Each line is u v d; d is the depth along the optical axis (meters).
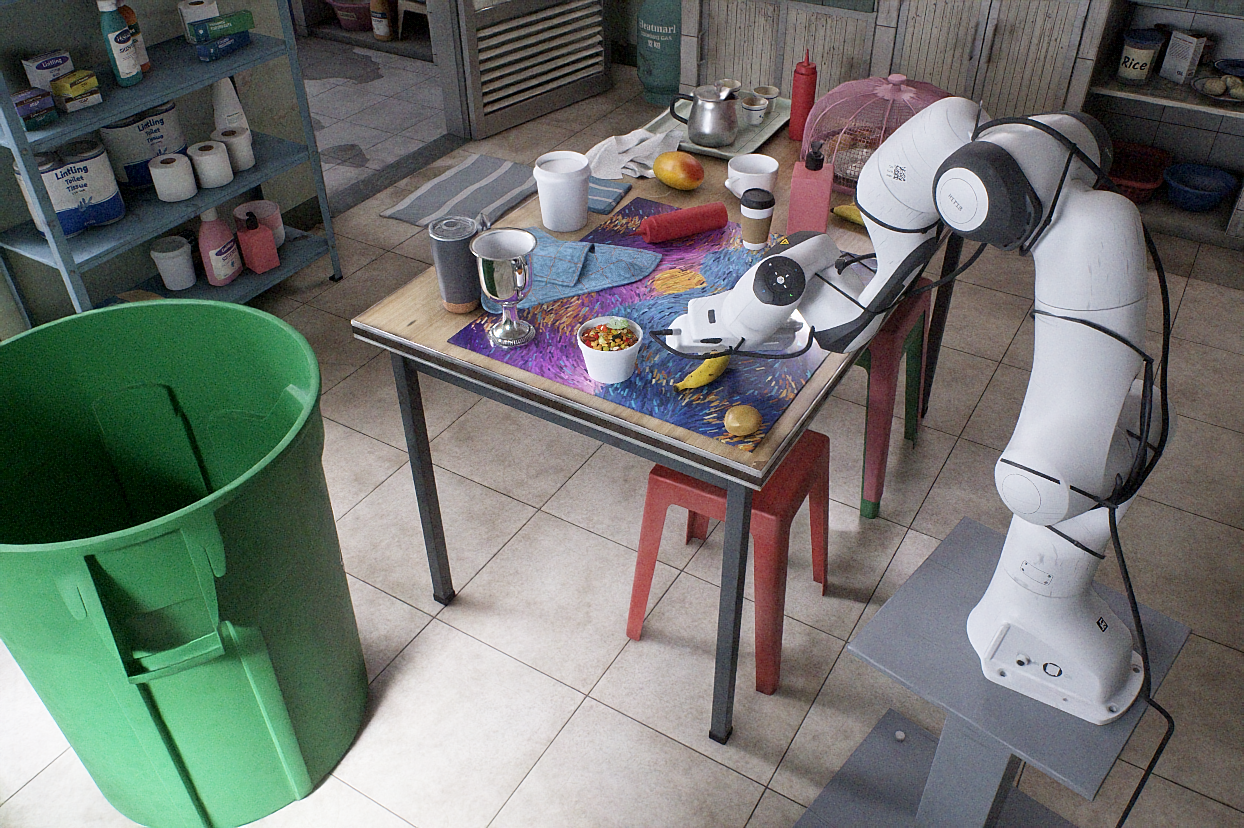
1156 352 3.011
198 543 1.399
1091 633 1.272
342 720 1.911
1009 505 1.145
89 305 2.618
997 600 1.319
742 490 1.570
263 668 1.630
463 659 2.145
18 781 1.928
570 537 2.427
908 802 1.864
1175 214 3.570
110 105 2.534
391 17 5.324
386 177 3.991
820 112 2.351
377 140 4.288
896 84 2.169
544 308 1.821
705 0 4.004
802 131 2.383
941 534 2.423
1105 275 1.037
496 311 1.804
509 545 2.407
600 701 2.059
